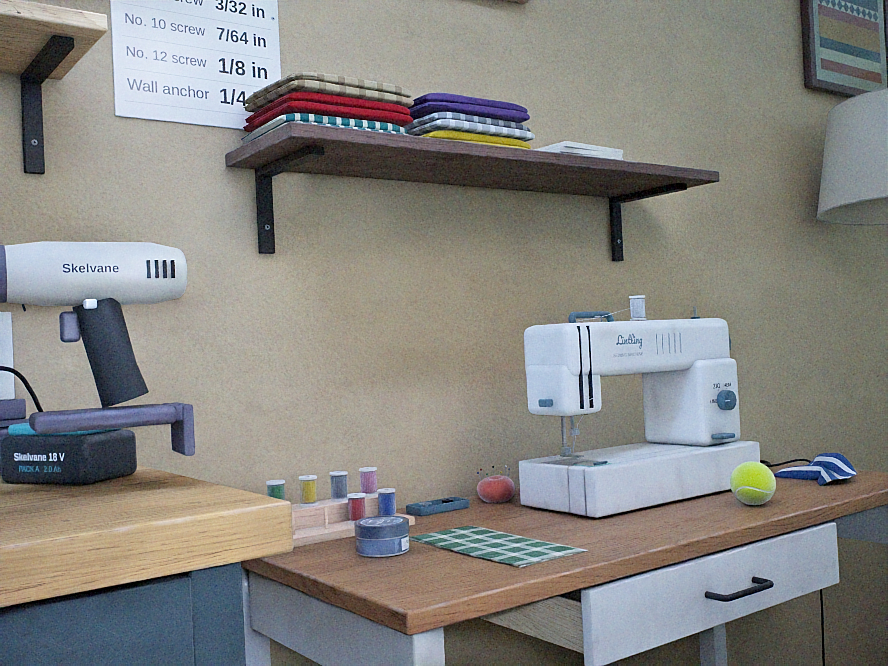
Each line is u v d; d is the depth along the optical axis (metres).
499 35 1.702
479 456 1.632
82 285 0.774
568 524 1.304
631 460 1.400
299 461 1.422
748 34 2.162
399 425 1.534
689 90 2.024
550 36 1.779
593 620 1.054
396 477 1.526
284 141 1.222
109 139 1.270
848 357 2.360
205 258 1.345
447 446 1.591
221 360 1.353
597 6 1.861
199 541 0.664
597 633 1.057
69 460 0.859
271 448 1.395
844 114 2.103
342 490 1.359
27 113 1.197
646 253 1.917
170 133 1.322
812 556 1.318
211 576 0.708
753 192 2.148
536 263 1.732
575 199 1.801
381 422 1.513
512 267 1.697
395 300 1.540
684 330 1.510
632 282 1.888
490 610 0.972
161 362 1.300
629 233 1.889
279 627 1.208
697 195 2.025
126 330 0.804
